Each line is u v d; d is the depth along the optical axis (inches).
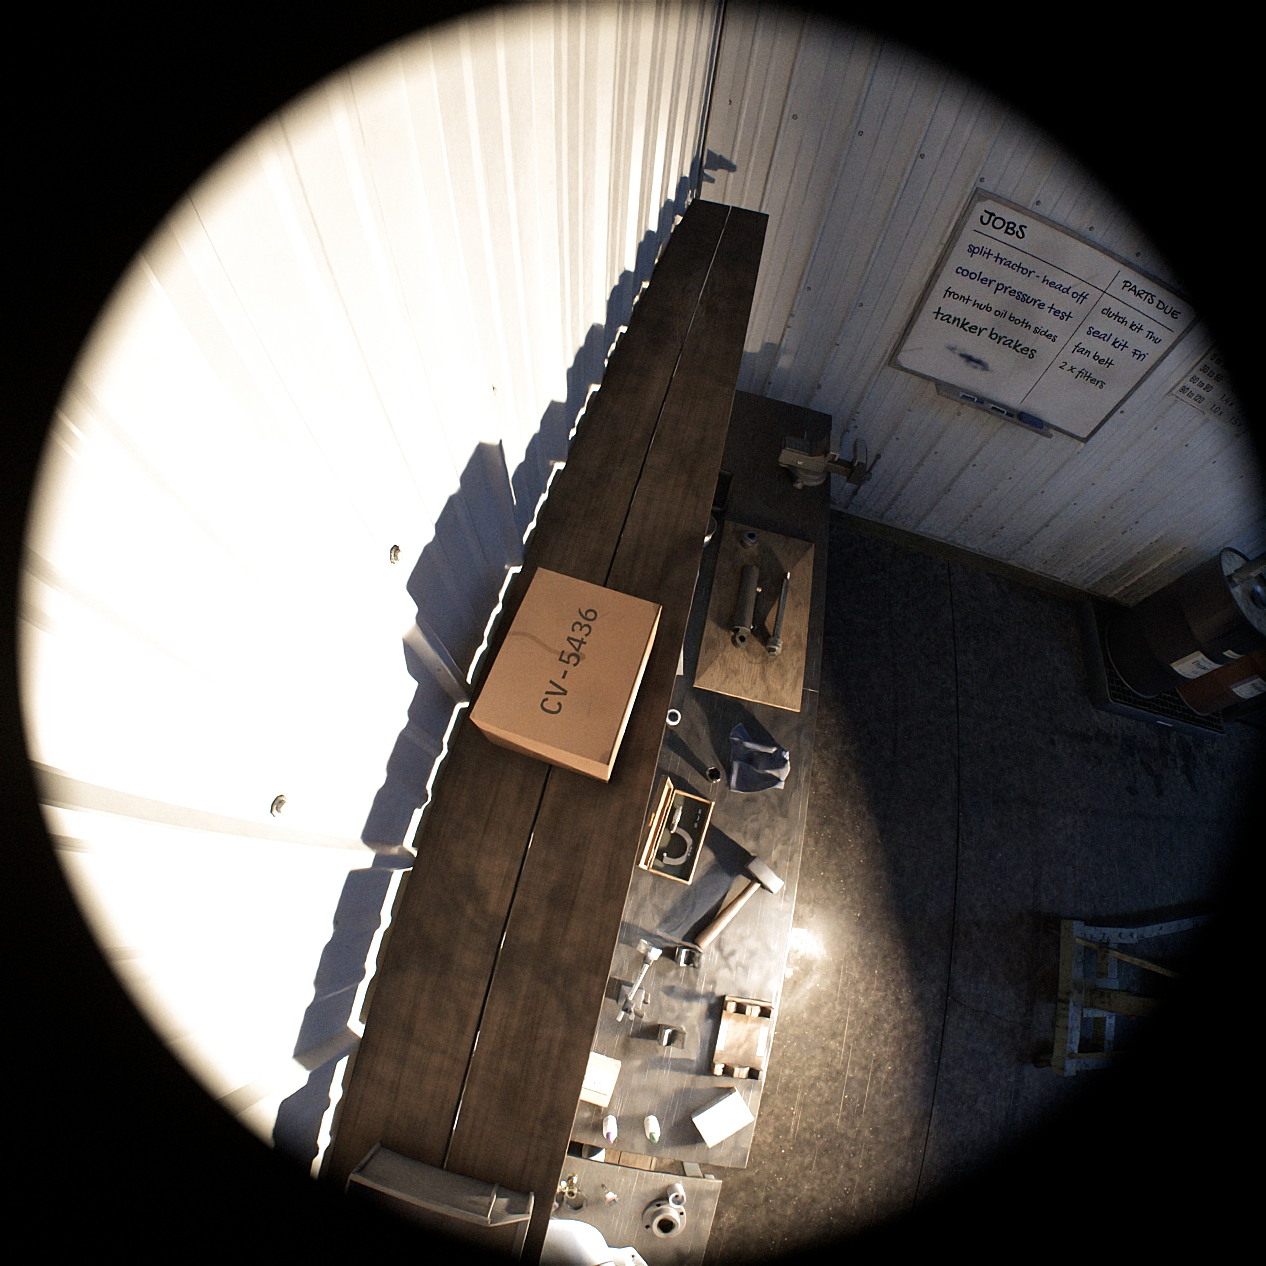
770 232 65.85
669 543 31.04
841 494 110.24
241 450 9.16
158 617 8.00
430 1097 17.45
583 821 23.61
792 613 64.98
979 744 97.52
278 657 11.98
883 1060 70.42
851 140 51.30
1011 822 90.57
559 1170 16.63
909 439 92.35
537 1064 18.66
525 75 13.96
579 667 22.00
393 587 16.02
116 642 6.99
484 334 18.74
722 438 35.57
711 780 53.29
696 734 57.38
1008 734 99.09
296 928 14.31
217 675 9.88
